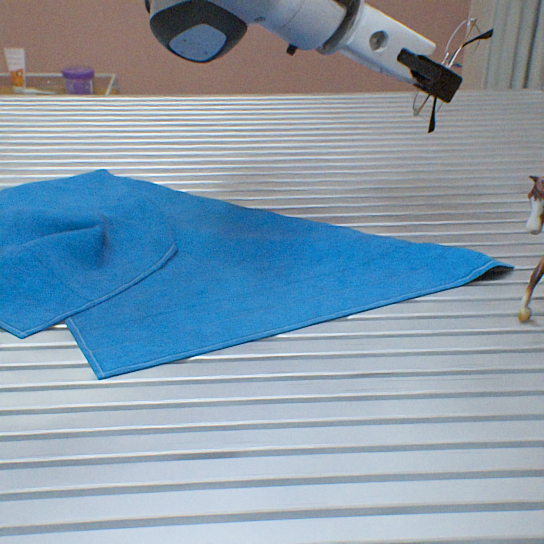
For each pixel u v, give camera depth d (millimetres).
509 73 2257
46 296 774
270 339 729
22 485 553
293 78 2469
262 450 589
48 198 930
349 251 864
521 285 820
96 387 664
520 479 562
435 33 2440
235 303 777
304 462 574
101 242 841
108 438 597
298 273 835
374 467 570
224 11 811
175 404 640
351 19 846
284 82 2473
